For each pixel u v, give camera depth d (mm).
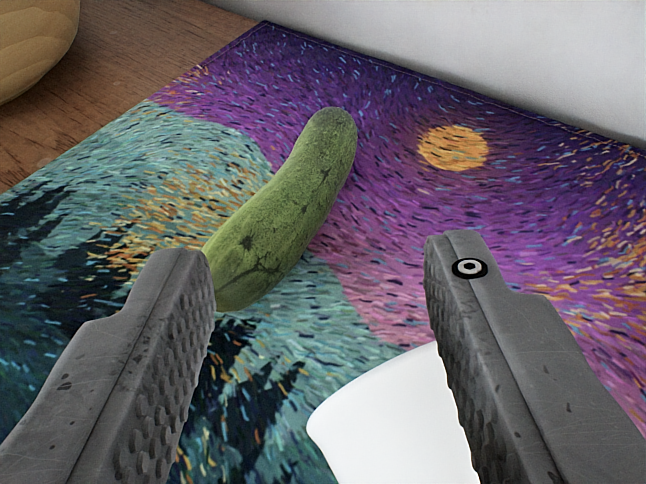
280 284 300
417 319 280
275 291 298
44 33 392
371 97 408
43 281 314
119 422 66
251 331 282
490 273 90
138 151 385
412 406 170
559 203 326
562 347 71
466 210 327
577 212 320
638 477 53
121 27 507
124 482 65
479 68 409
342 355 269
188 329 97
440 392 171
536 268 296
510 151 359
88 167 377
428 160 359
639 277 288
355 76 428
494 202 330
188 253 106
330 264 307
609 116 370
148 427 73
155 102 423
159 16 516
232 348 276
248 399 257
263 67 446
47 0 376
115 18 519
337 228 324
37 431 65
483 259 94
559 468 55
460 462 162
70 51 484
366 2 434
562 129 370
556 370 68
